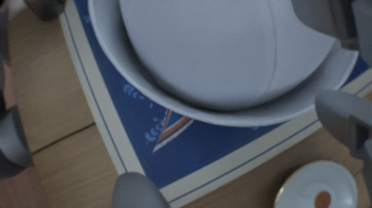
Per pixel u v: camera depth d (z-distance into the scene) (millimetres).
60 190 228
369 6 57
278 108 206
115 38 211
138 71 224
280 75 161
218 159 238
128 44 248
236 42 139
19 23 258
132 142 238
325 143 243
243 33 135
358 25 66
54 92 244
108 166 234
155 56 174
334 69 195
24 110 240
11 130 310
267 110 216
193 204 230
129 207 73
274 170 238
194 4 133
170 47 155
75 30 256
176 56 158
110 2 217
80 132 239
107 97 245
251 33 135
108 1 213
